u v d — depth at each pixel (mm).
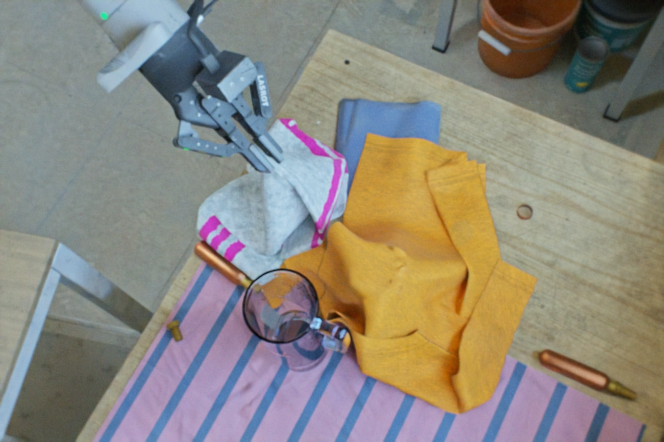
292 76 2024
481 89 1968
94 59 2087
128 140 1988
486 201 930
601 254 909
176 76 713
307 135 970
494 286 897
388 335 836
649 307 883
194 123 746
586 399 850
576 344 874
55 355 1533
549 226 927
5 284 947
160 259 1864
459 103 996
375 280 806
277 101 2000
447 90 1004
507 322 885
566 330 880
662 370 857
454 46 2020
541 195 942
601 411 844
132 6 689
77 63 2087
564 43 1998
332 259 850
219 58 682
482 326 876
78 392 1503
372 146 972
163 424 873
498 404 854
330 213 878
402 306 825
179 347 904
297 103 1014
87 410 1489
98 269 1866
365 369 834
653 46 1603
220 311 916
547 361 848
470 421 850
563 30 1783
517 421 846
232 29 2091
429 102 970
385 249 818
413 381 859
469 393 835
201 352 900
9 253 962
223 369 891
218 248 910
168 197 1922
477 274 883
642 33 1990
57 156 1986
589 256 910
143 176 1949
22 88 2070
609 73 1957
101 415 884
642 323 877
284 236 878
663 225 917
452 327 884
